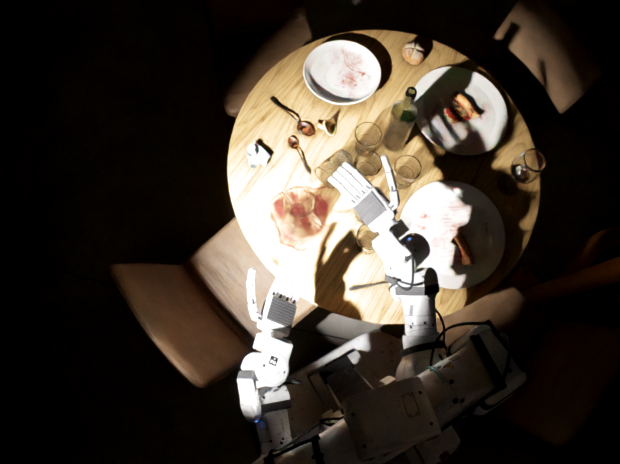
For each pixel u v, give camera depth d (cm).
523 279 205.7
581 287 151.0
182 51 241.2
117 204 218.3
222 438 190.8
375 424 63.8
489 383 76.7
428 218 137.8
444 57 153.8
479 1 252.2
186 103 232.5
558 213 217.7
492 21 248.3
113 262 210.9
